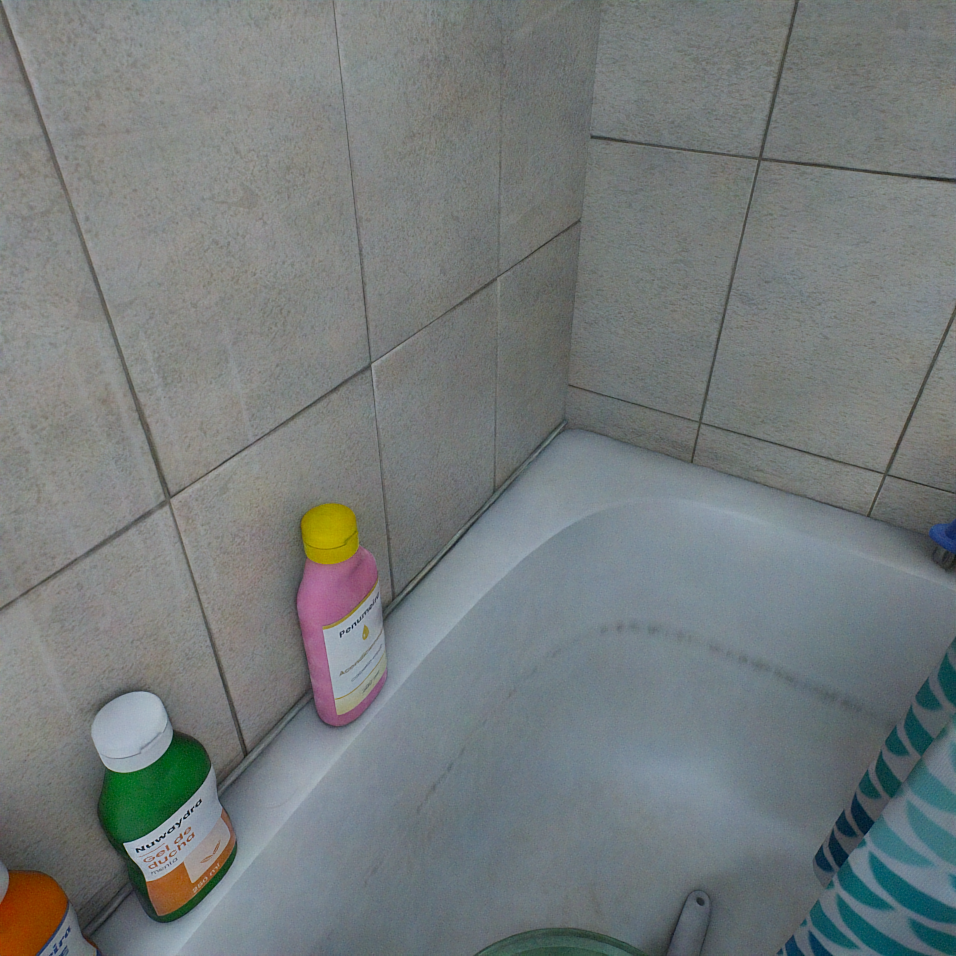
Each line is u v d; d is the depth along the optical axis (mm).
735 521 901
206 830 533
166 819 491
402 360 655
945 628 821
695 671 1003
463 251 685
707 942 904
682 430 962
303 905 664
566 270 894
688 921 899
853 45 680
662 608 987
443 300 681
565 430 1033
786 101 725
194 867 533
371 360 619
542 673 966
